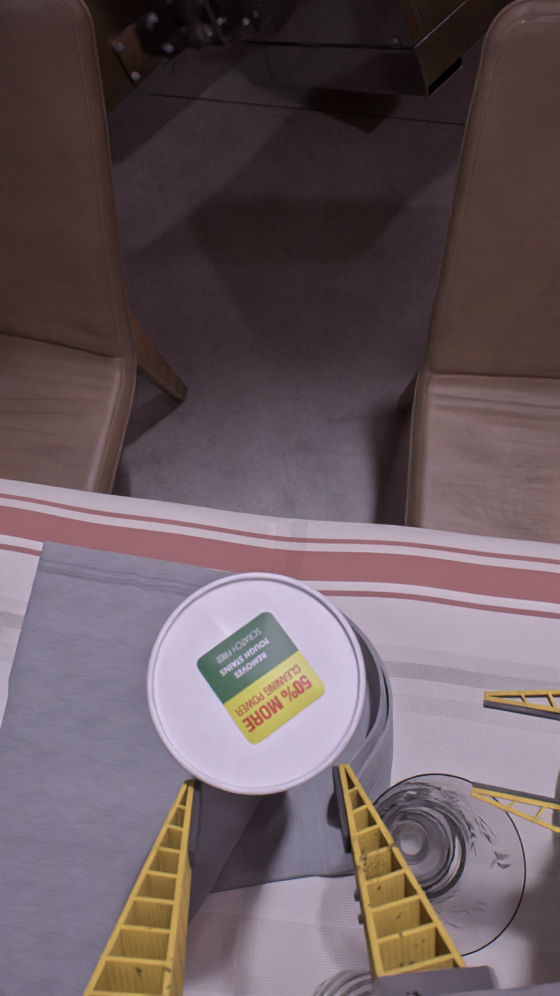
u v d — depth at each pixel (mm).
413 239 1570
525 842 572
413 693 601
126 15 1448
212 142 1635
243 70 1653
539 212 799
